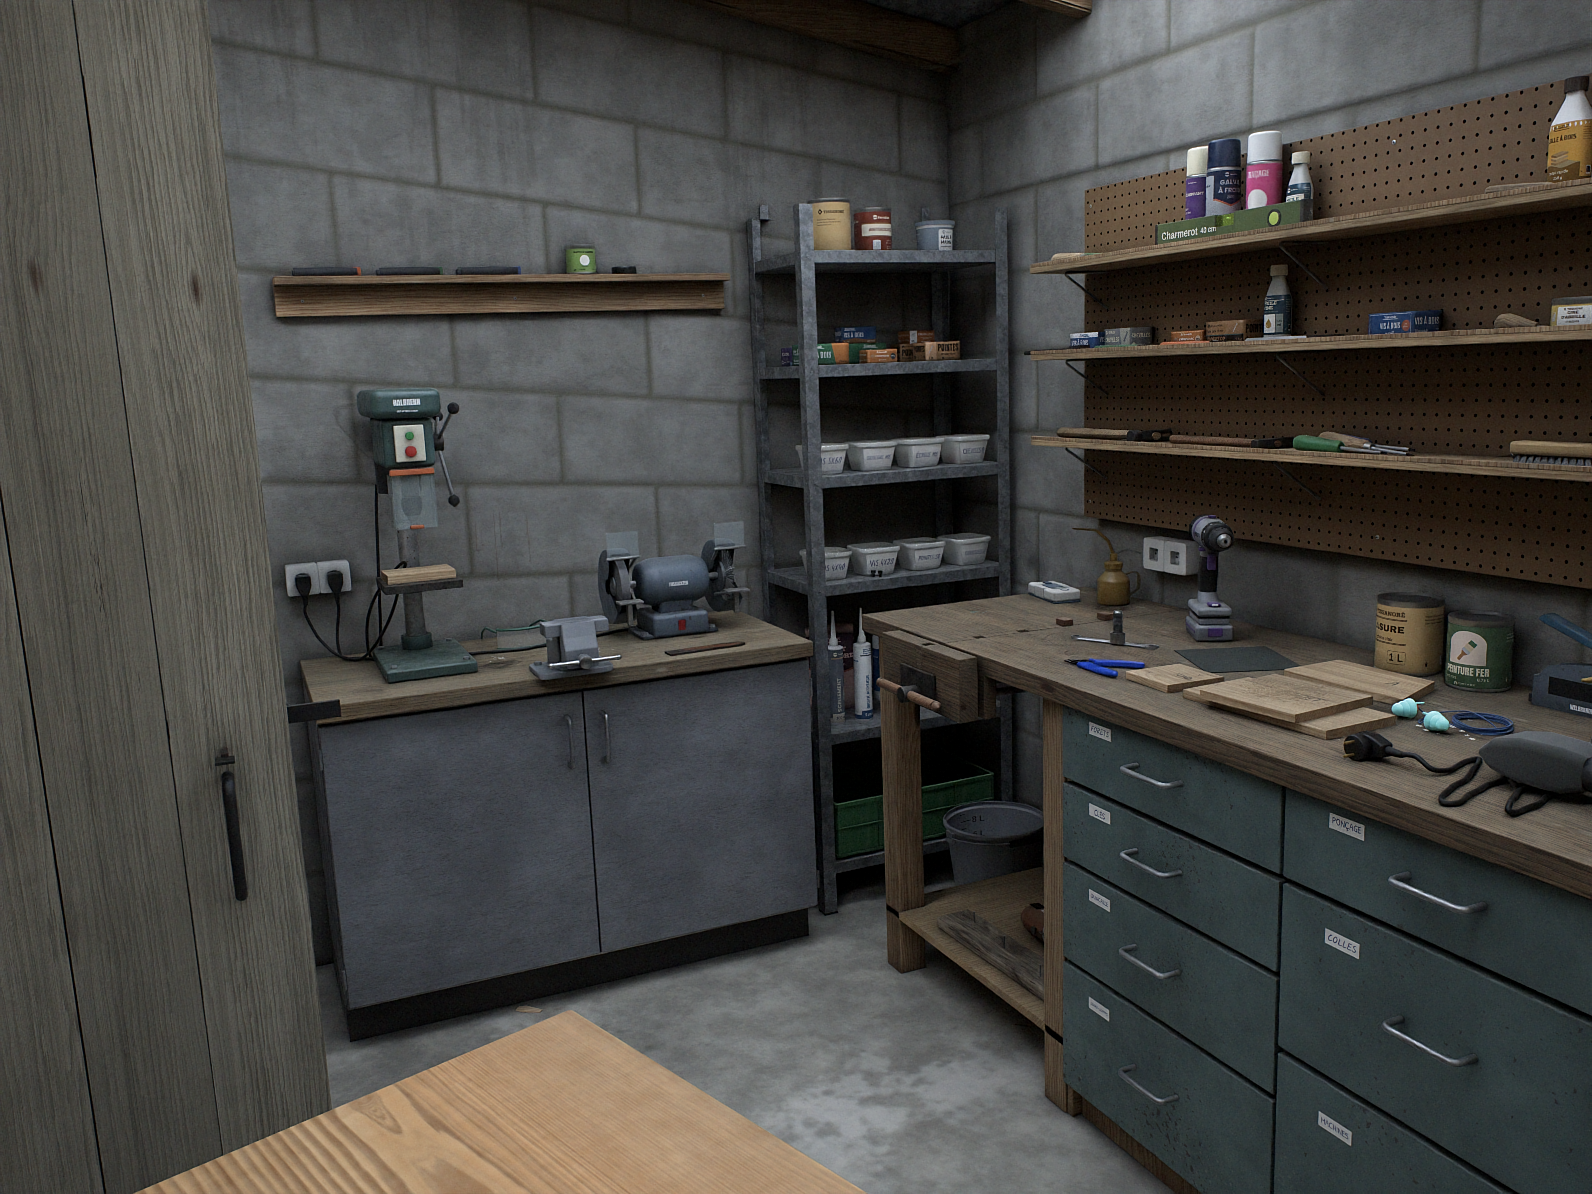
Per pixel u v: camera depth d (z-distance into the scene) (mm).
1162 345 2617
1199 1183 2133
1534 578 2100
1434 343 2037
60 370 1407
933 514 3819
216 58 2884
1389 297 2297
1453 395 2200
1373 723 1948
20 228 1373
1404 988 1699
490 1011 3007
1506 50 2091
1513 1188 1578
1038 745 3560
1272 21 2534
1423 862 1649
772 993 3039
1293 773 1811
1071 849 2368
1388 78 2301
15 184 1365
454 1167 779
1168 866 2118
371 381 3122
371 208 3061
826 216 3227
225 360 1472
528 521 3326
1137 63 2902
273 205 2974
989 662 2519
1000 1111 2526
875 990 3034
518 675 2883
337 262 3052
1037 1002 2622
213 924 1557
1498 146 2076
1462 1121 1637
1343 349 2403
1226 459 2714
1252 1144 2004
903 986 3048
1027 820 3529
